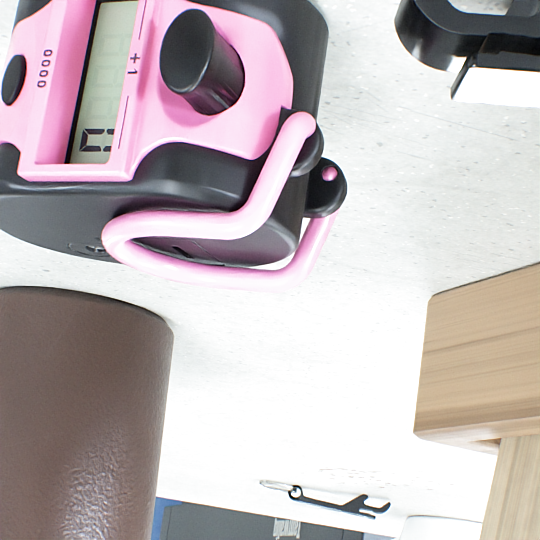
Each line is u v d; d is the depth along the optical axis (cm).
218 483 87.4
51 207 17.2
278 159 16.1
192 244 18.0
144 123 16.3
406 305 33.1
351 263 30.0
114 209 16.9
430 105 20.5
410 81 19.7
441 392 30.0
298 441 61.1
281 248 17.6
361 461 65.0
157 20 16.7
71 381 35.9
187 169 16.0
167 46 15.8
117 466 36.0
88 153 17.1
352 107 21.1
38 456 35.1
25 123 17.0
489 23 15.8
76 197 16.6
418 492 75.2
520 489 28.8
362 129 21.9
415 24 16.2
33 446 35.2
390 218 26.4
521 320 27.7
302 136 16.3
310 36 17.5
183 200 16.1
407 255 28.8
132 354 36.9
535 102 16.6
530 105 16.7
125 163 16.0
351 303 33.7
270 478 79.3
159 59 15.8
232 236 16.1
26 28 17.6
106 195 16.4
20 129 17.0
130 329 37.0
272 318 36.7
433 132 21.6
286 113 16.8
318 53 17.7
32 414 35.5
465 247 27.6
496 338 28.4
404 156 22.9
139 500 36.6
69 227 18.1
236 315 37.0
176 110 16.3
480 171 23.0
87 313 36.5
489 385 28.2
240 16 16.7
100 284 35.7
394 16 17.7
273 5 16.9
